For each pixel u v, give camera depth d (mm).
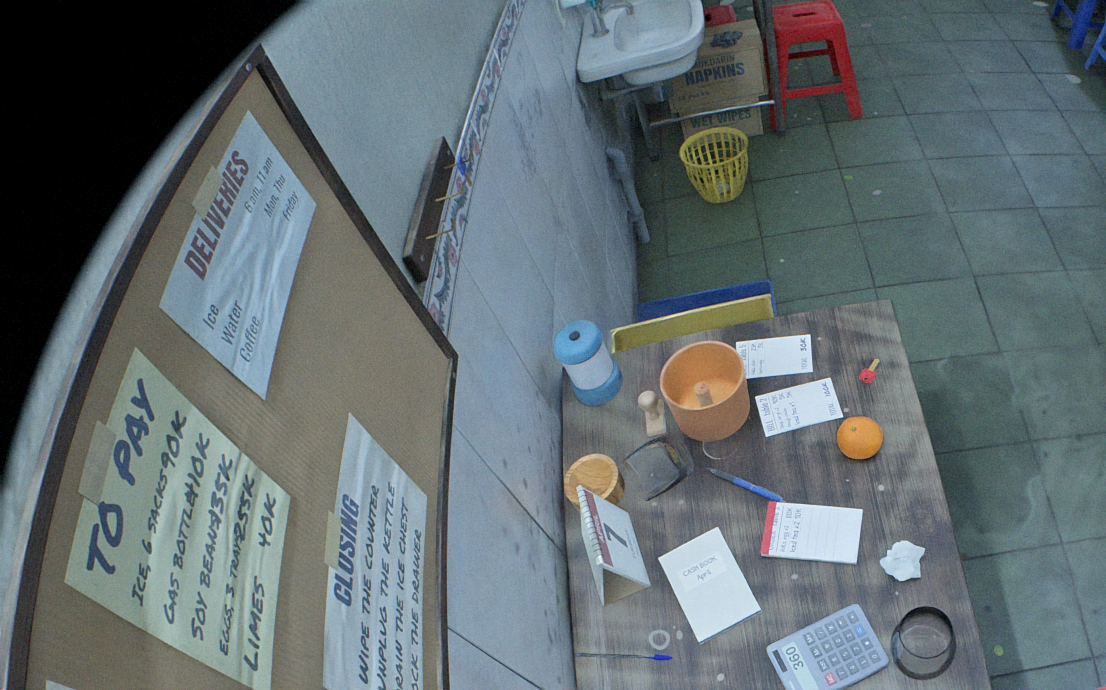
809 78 2497
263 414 420
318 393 497
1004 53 2551
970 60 2532
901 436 1244
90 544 246
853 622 1159
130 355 264
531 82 1119
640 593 1190
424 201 681
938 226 2273
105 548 259
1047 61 2541
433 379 730
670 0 1583
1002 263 2234
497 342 977
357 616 549
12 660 181
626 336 1659
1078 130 2414
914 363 2146
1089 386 2125
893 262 2235
